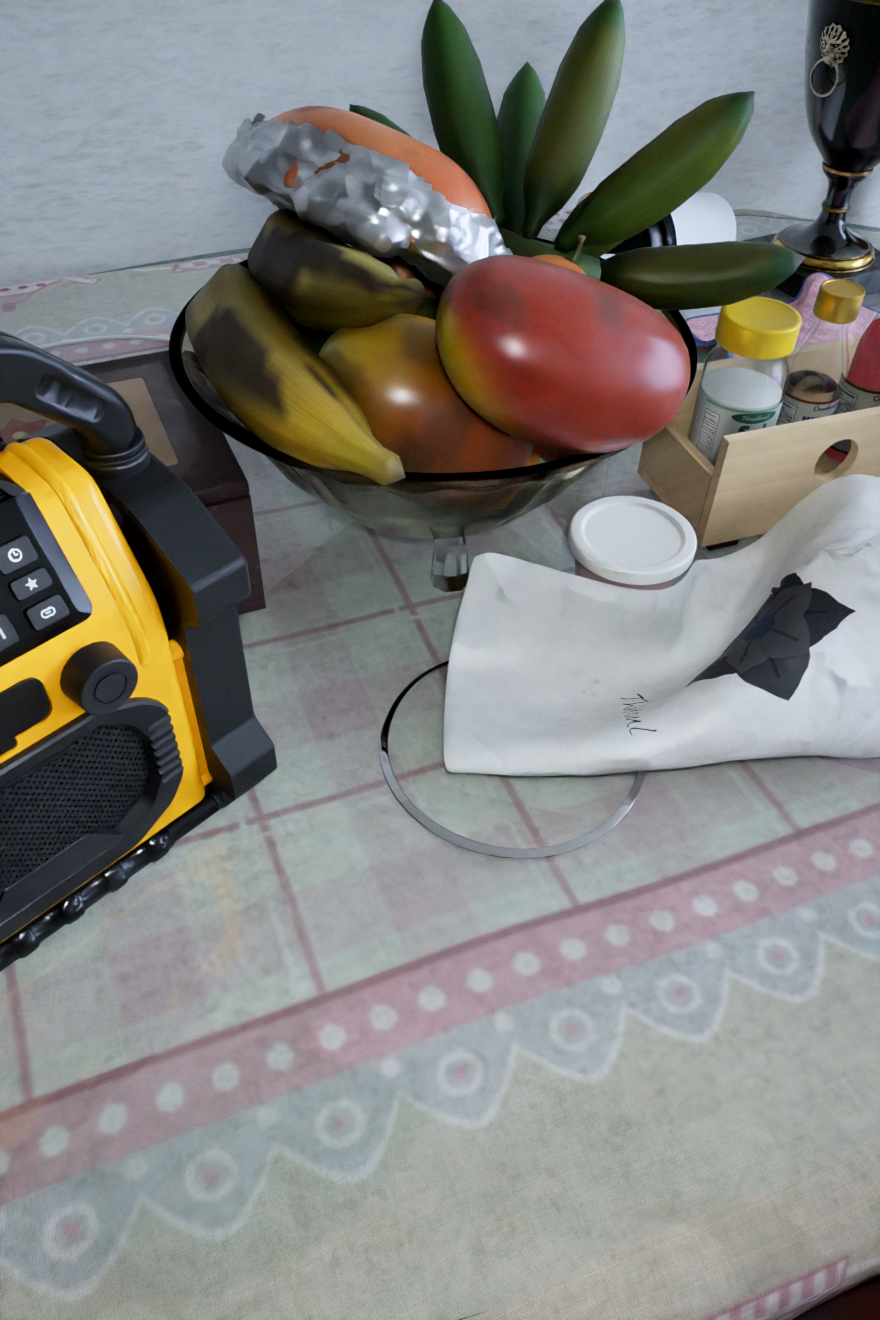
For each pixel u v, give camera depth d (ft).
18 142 2.732
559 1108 1.248
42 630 1.125
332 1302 1.092
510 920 1.438
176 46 2.716
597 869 1.502
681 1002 1.353
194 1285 1.106
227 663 1.359
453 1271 1.111
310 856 1.509
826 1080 1.273
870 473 2.015
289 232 1.677
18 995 1.343
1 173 2.768
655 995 1.359
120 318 2.741
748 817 1.576
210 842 1.524
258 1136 1.220
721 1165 1.193
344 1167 1.197
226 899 1.454
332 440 1.396
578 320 1.361
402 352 1.505
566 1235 1.136
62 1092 1.253
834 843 1.544
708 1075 1.280
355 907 1.448
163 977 1.365
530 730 1.621
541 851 1.492
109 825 1.366
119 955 1.387
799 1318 1.885
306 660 1.808
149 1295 1.098
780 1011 1.346
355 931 1.421
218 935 1.412
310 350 1.540
